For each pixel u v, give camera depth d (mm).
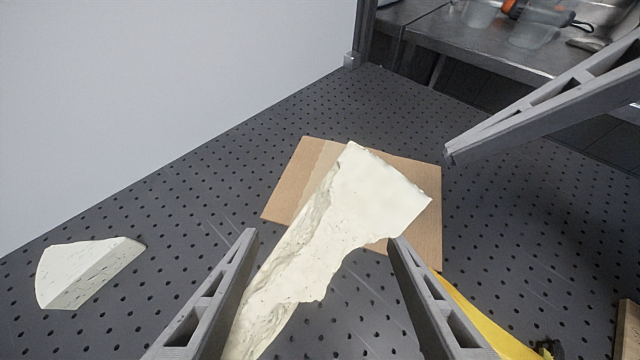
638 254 347
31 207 318
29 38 237
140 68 321
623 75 52
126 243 308
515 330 285
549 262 337
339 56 637
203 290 62
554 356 255
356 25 605
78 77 281
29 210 318
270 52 465
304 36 506
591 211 391
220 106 449
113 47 289
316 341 274
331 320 287
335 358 265
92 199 371
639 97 56
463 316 58
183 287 307
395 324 286
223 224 363
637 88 54
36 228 336
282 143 474
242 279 74
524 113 61
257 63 457
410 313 70
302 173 421
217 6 349
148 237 347
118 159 366
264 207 383
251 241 85
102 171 359
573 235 364
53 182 320
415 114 542
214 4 344
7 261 321
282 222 361
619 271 331
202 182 411
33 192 310
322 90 594
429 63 1335
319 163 436
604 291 314
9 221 308
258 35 425
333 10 526
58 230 351
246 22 395
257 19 406
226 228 359
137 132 365
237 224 363
